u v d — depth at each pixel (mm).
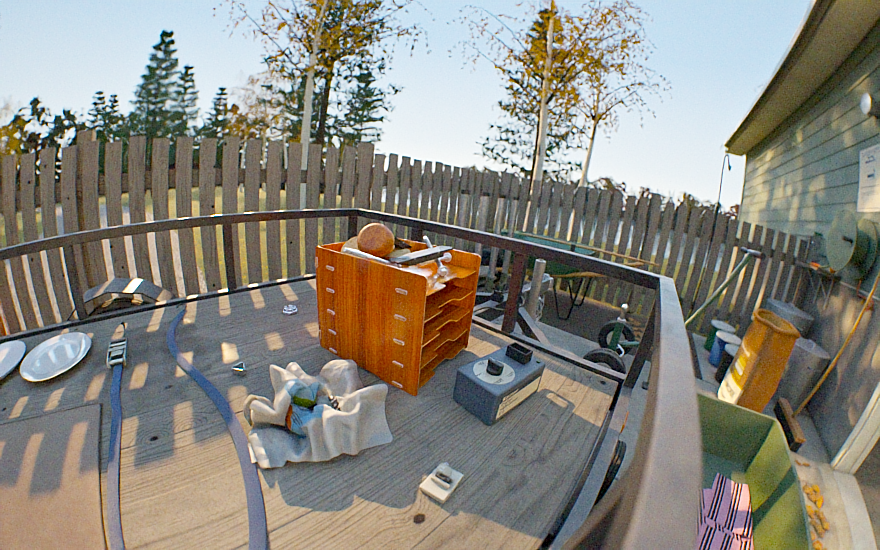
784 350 805
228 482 301
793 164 1609
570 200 2761
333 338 687
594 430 507
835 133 751
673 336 271
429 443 468
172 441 327
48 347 322
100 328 519
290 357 656
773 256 1506
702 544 319
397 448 446
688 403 158
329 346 704
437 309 611
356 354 654
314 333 784
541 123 6486
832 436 503
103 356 431
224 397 472
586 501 335
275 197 1484
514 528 311
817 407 760
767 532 221
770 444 419
